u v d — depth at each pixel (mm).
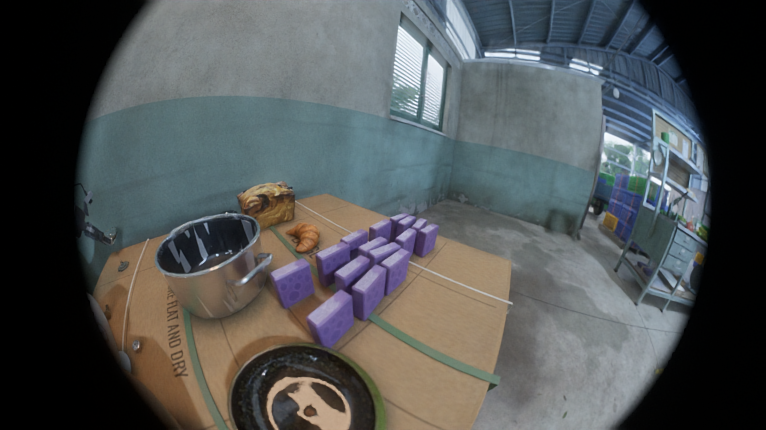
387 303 325
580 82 1323
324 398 127
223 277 192
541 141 2003
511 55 3509
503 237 1822
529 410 260
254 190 482
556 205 2033
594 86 1182
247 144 621
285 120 737
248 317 221
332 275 346
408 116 1697
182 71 251
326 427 89
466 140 2719
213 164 513
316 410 108
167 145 312
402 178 1765
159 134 267
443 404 137
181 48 192
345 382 153
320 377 155
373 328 265
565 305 783
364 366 195
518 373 456
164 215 347
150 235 285
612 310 551
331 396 132
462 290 368
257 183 712
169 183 354
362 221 680
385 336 251
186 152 395
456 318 292
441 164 2540
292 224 586
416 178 2008
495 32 2858
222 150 532
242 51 426
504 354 575
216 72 381
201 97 375
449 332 262
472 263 472
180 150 370
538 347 557
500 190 2559
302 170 903
